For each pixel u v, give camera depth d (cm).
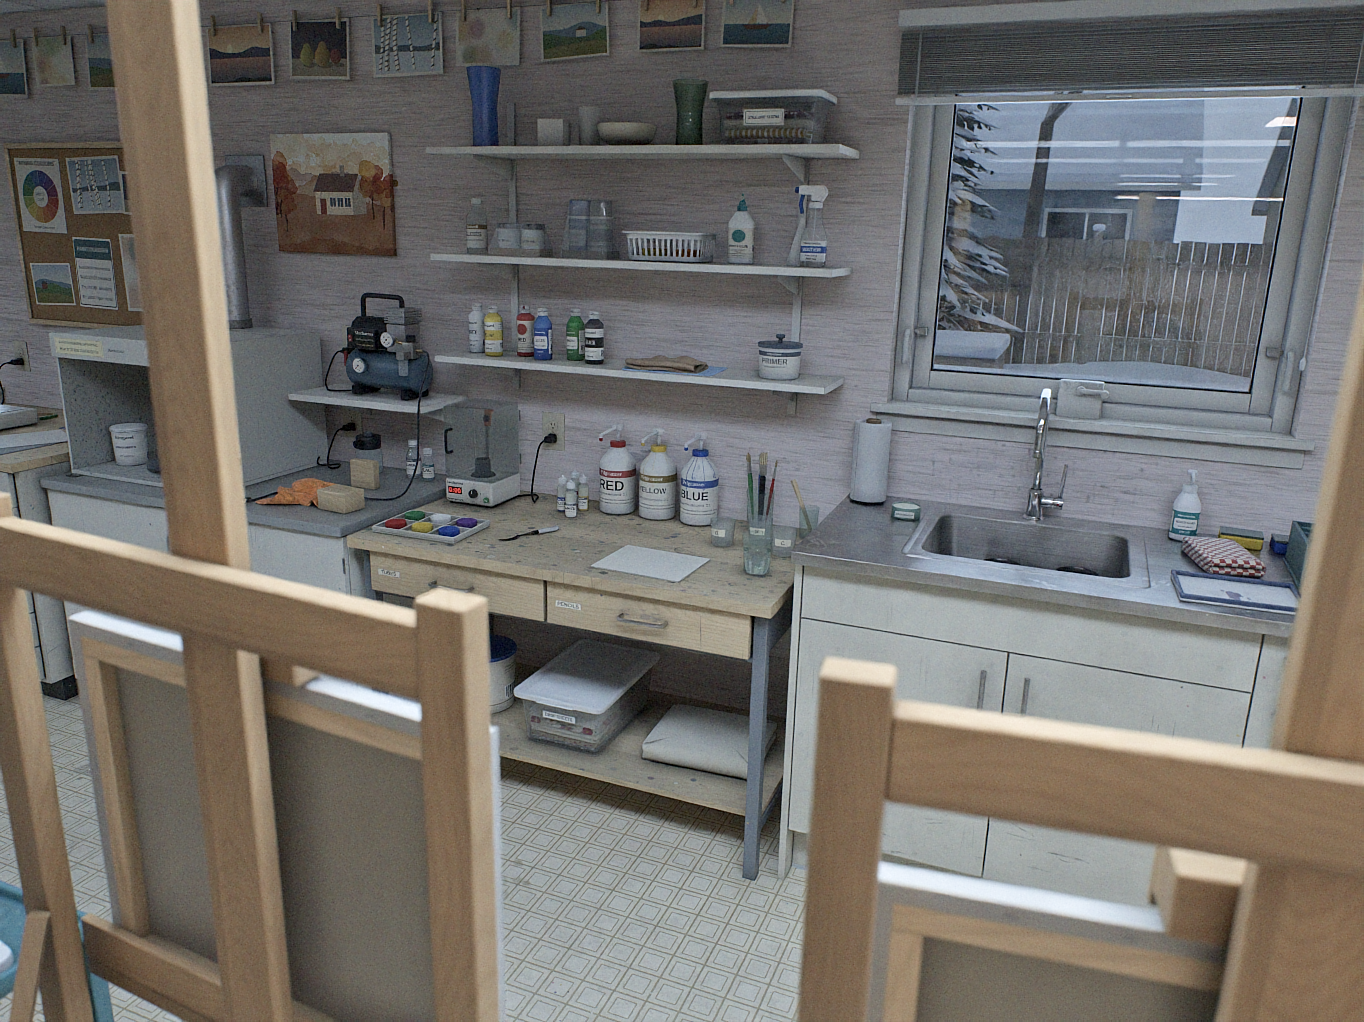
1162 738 56.4
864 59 260.0
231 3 329.4
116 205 367.2
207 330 75.8
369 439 334.3
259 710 85.5
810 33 263.5
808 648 241.6
